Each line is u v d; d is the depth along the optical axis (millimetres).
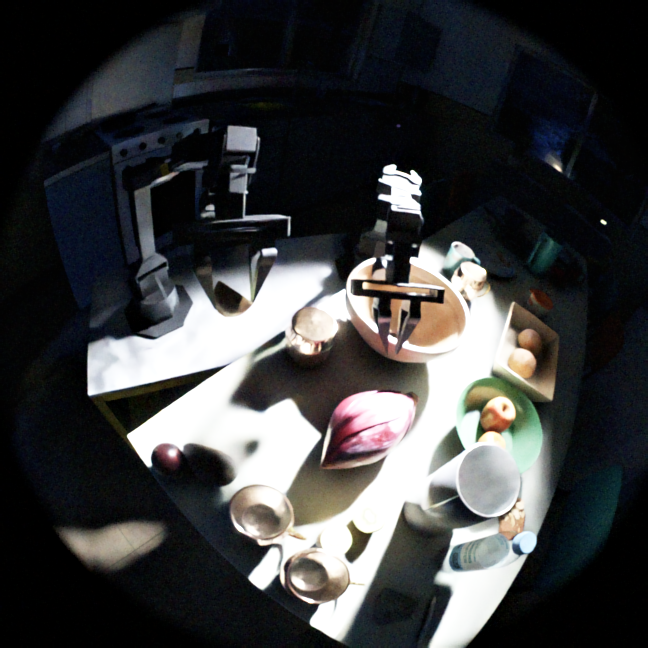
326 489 510
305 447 557
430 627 330
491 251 1218
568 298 1171
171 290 785
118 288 848
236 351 806
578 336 995
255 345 832
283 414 593
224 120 1389
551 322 1002
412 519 468
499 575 408
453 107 2834
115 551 740
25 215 1088
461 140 3012
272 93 2071
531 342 818
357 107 2262
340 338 749
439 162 3339
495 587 388
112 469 986
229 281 968
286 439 560
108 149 997
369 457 489
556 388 784
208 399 576
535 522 496
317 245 1185
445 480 400
